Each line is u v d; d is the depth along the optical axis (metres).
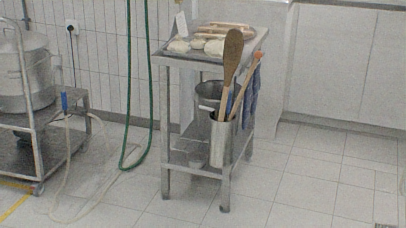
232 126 2.259
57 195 2.718
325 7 3.094
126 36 3.154
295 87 3.368
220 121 2.232
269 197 2.762
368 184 2.899
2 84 2.582
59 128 3.107
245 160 3.070
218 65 2.266
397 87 3.170
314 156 3.139
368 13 3.037
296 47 3.251
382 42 3.083
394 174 2.997
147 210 2.639
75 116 3.516
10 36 2.614
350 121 3.423
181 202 2.703
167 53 2.348
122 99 3.362
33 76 2.606
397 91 3.180
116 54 3.230
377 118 3.291
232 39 1.998
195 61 2.298
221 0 3.002
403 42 3.048
